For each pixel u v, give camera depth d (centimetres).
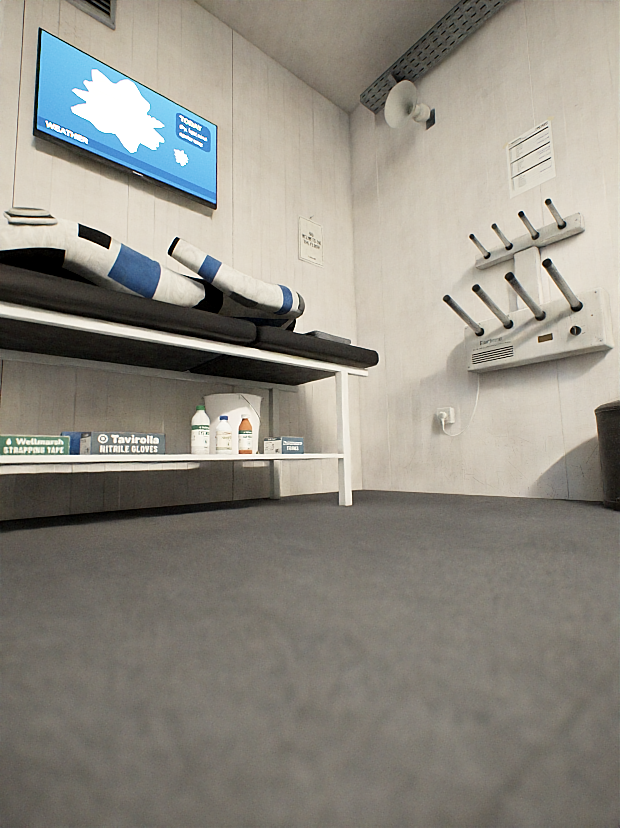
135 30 205.1
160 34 213.7
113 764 26.3
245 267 232.4
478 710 31.0
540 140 199.1
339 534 106.5
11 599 59.8
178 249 142.0
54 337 137.9
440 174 241.3
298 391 232.5
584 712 30.6
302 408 248.2
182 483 196.4
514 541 93.0
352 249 292.5
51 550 94.4
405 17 239.4
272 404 220.0
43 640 45.3
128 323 126.5
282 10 234.2
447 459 227.1
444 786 23.9
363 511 153.7
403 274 257.9
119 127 187.2
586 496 176.1
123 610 54.1
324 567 73.6
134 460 121.9
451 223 233.9
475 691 33.5
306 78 275.6
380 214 275.6
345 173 295.7
